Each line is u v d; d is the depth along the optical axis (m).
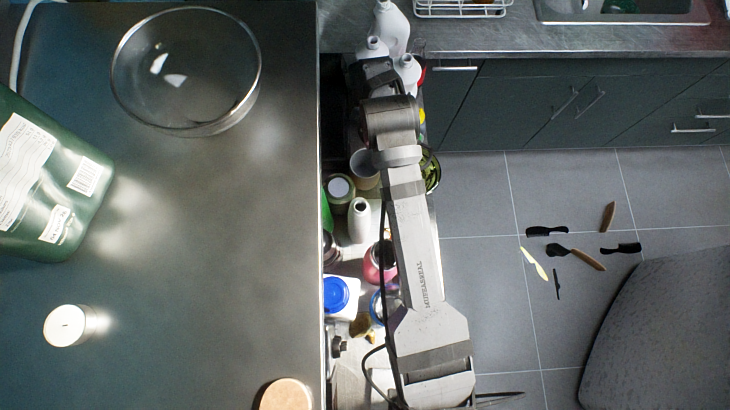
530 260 1.793
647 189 1.938
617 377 1.426
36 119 0.300
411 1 1.076
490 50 1.041
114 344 0.360
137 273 0.380
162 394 0.350
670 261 1.582
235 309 0.375
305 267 0.391
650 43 1.080
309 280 0.387
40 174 0.316
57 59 0.445
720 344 1.108
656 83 1.309
